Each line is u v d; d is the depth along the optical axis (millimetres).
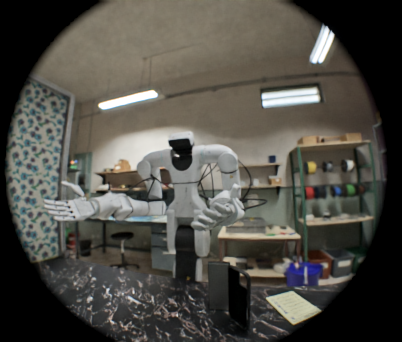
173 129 3019
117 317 410
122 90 3458
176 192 856
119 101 2667
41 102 790
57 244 833
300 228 2273
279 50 2455
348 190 1917
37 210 751
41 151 796
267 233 1991
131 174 3141
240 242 2474
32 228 709
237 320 399
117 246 2971
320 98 2455
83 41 2095
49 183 832
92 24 1840
